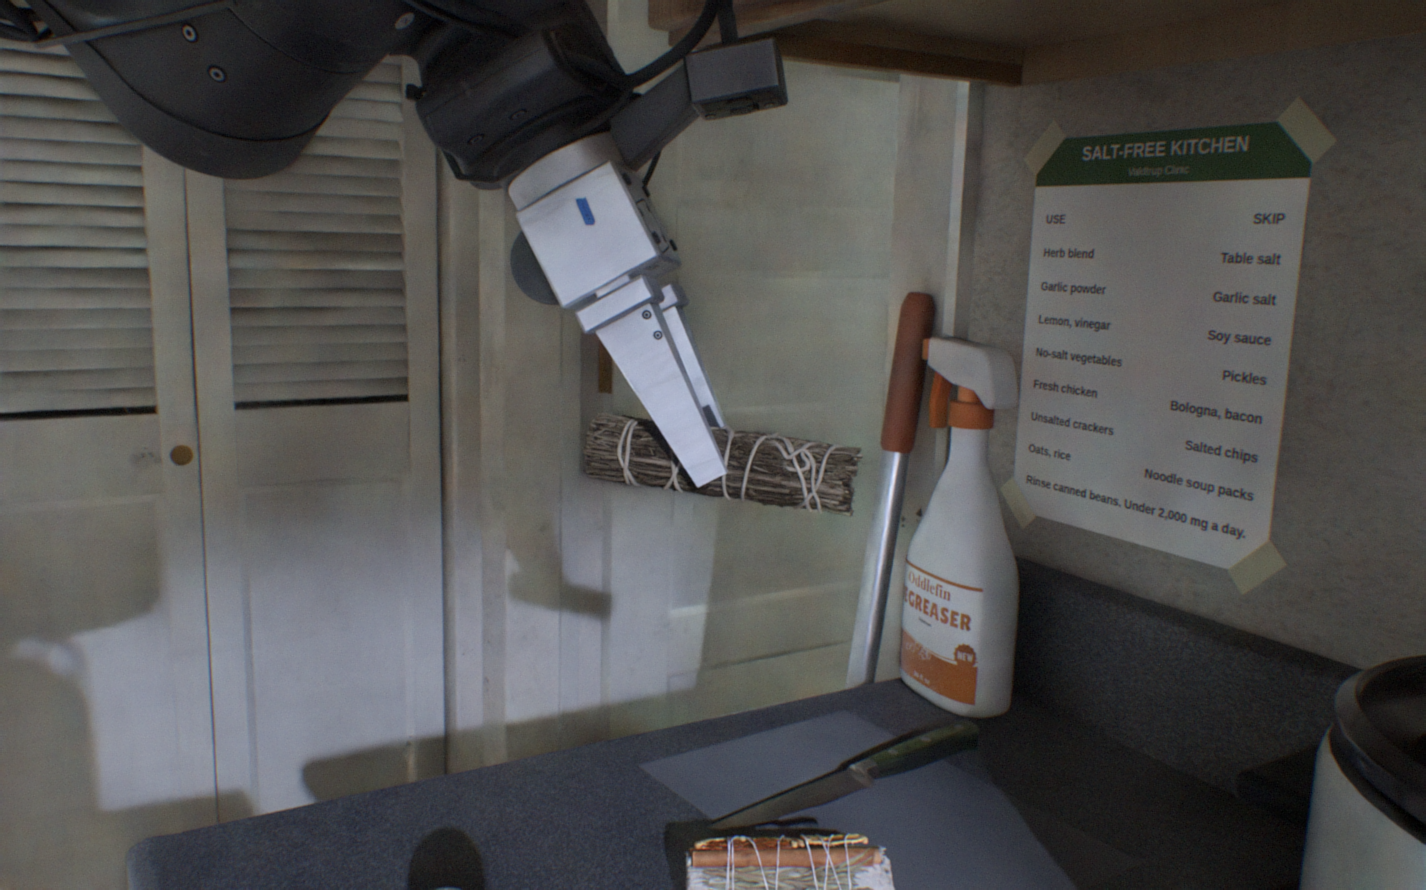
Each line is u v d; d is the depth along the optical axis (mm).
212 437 1770
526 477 1856
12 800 1722
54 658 1719
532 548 1882
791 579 2123
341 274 1843
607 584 1932
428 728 2027
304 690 1916
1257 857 668
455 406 1911
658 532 1952
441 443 1973
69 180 1623
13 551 1670
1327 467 698
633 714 1985
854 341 2105
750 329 1984
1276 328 719
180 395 1738
